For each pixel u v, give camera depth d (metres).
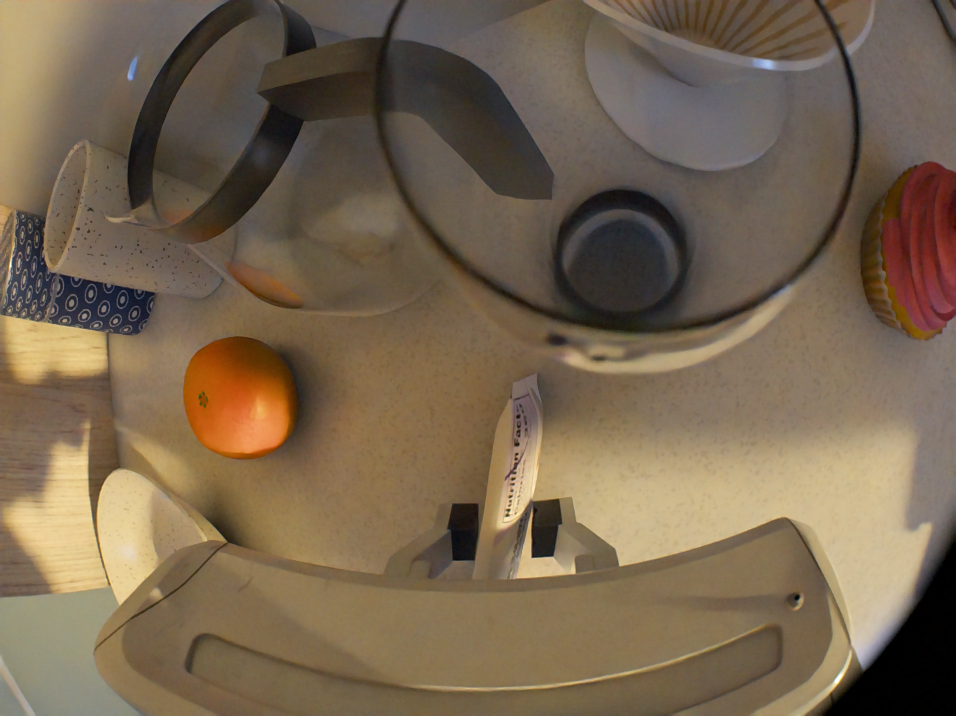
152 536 0.236
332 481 0.187
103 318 0.260
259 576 0.091
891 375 0.065
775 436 0.096
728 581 0.052
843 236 0.094
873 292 0.075
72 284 0.233
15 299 0.198
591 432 0.137
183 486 0.241
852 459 0.067
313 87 0.087
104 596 0.550
